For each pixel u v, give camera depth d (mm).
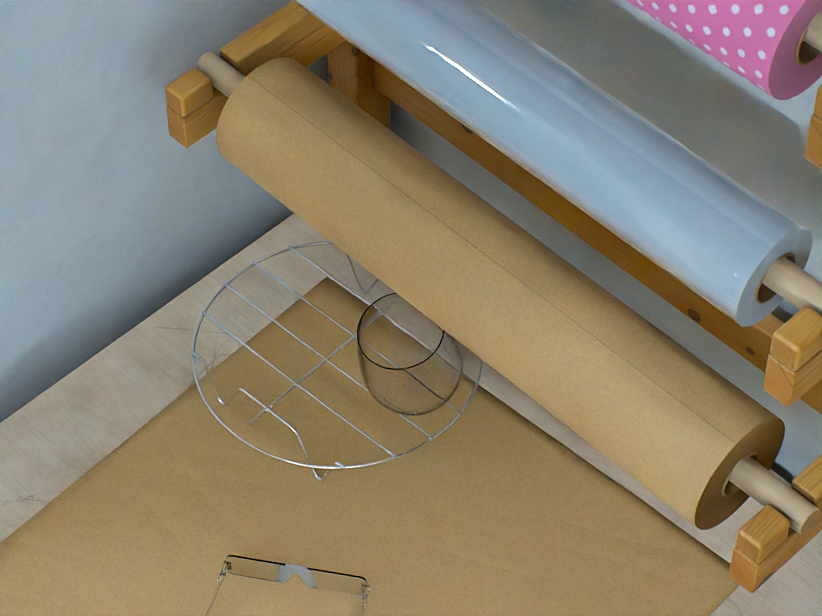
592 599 2083
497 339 1909
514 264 1915
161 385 2230
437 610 2076
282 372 2181
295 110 2023
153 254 2324
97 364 2246
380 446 2129
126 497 2150
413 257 1949
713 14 1488
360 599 2083
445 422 2204
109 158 2186
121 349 2257
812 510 1803
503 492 2154
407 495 2152
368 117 2034
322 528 2130
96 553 2112
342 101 2041
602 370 1858
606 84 2065
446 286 1932
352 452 2182
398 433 2196
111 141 2174
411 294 1965
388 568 2103
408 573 2100
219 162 2317
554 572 2101
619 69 2039
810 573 2101
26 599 2082
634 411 1841
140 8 2096
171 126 2114
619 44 2019
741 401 1835
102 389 2227
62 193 2164
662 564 2106
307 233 2349
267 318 2281
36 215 2155
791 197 1962
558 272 1913
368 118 2031
